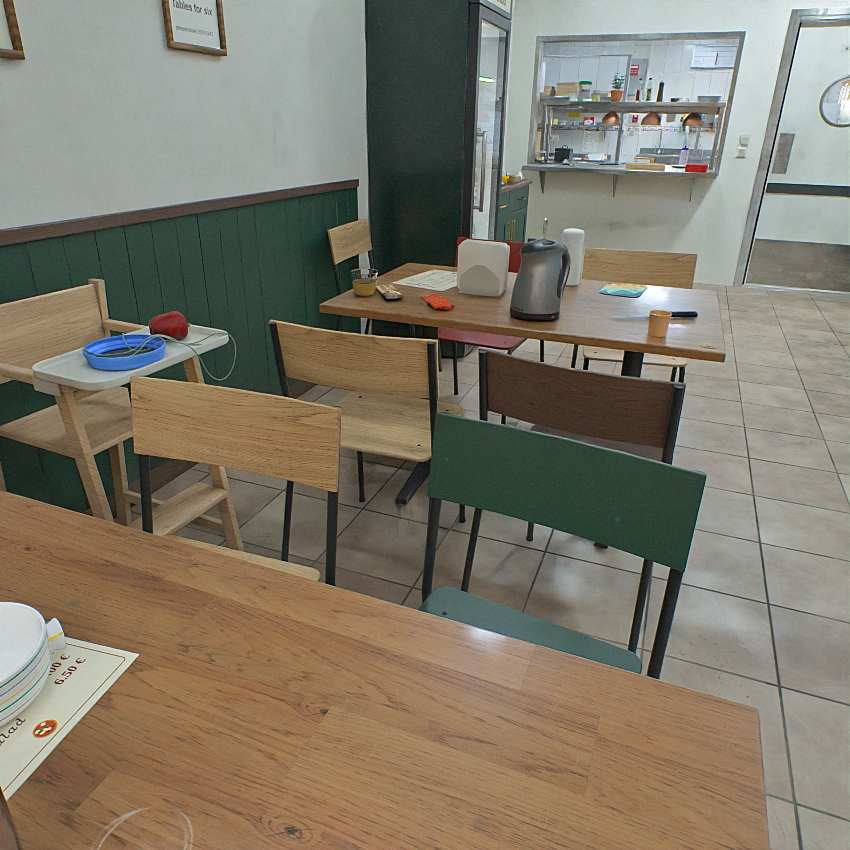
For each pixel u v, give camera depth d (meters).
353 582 1.980
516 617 1.193
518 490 1.145
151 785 0.565
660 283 2.781
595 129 9.004
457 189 3.461
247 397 1.254
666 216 5.807
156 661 0.694
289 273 3.034
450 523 2.282
